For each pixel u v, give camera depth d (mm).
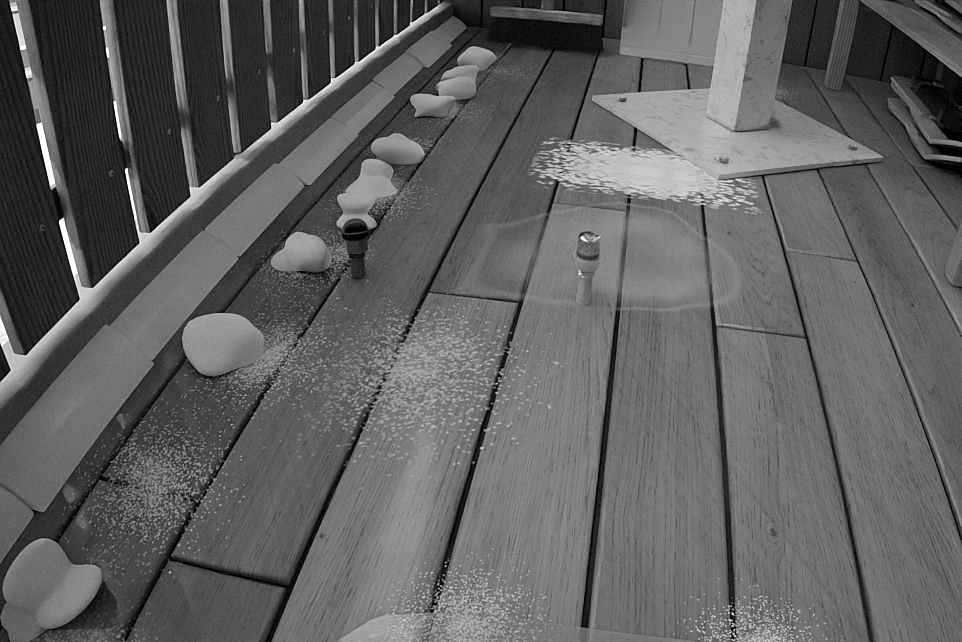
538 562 647
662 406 830
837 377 898
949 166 1597
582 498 711
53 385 691
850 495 739
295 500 674
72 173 691
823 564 665
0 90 556
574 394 833
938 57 1241
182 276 910
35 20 579
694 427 807
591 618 607
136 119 792
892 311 1038
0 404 620
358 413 778
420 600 603
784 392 866
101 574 549
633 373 873
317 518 665
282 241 1069
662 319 968
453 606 602
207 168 990
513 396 822
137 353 794
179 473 681
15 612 512
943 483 771
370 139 1394
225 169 1074
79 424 691
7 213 599
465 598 609
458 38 2076
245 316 899
